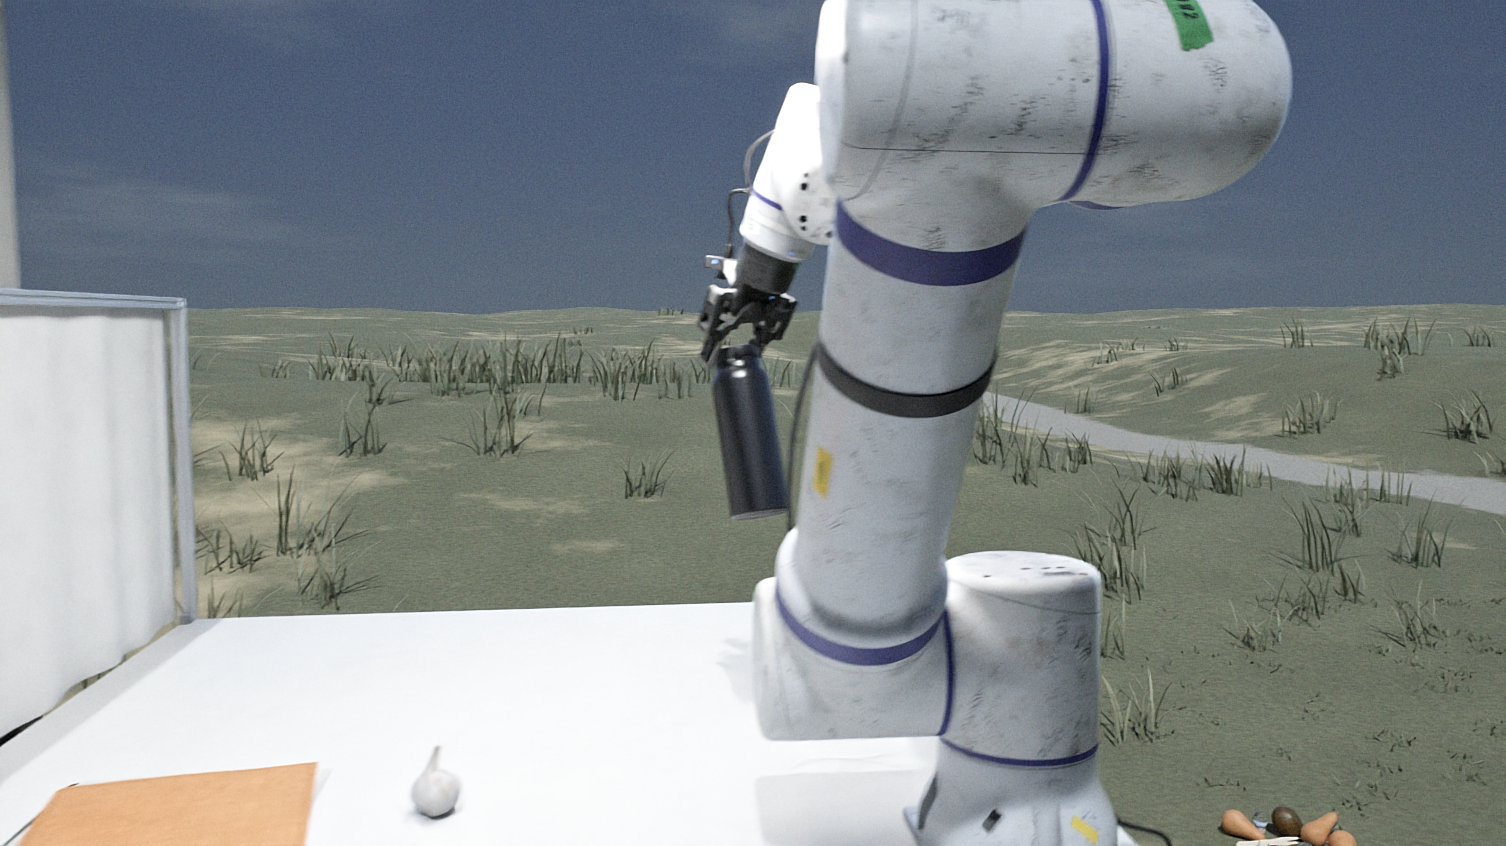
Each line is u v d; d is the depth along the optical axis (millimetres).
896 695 1062
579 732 1523
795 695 1056
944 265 729
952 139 664
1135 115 664
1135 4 668
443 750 1460
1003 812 1086
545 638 1976
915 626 996
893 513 893
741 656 1867
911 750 1457
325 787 1345
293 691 1695
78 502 1739
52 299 1595
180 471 2069
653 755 1442
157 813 1264
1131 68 657
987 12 656
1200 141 676
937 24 650
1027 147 671
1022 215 730
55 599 1648
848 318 791
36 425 1600
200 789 1329
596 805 1293
